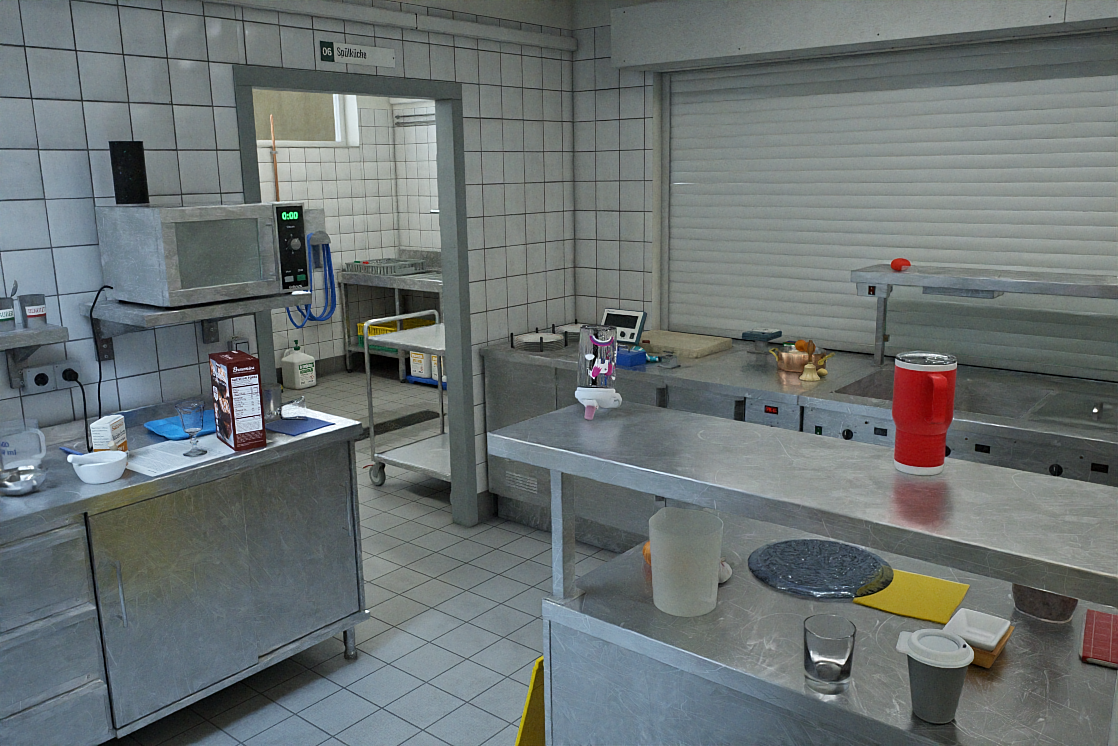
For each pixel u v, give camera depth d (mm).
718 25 3987
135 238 2841
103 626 2604
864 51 3854
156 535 2692
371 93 3829
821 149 4138
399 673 3291
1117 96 3396
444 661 3367
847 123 4043
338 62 3690
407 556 4290
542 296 4851
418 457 5131
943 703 1407
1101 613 1739
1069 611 1719
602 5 4623
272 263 3037
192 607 2812
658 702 1717
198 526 2793
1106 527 1196
